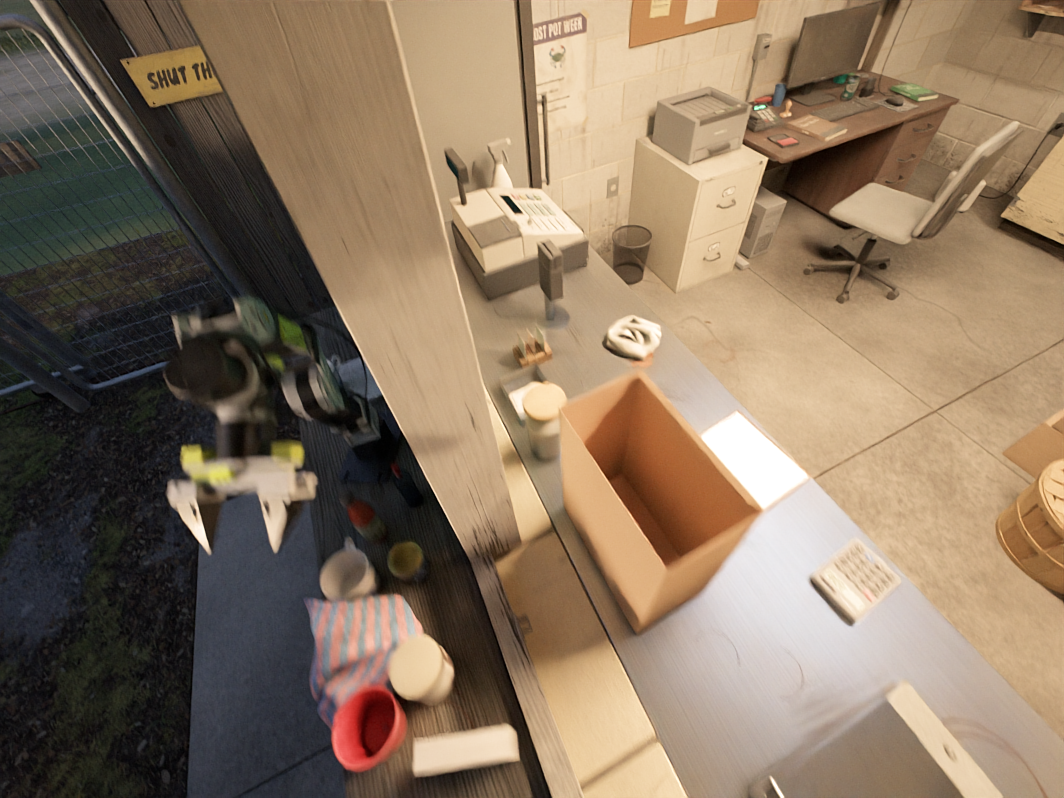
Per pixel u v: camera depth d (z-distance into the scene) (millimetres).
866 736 644
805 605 851
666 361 1260
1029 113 3039
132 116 1858
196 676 1683
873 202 2519
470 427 612
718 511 709
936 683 762
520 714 776
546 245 1224
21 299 3337
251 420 534
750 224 2893
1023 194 2821
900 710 679
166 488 2210
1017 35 2963
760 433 1087
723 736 738
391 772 739
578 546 951
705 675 792
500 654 836
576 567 925
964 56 3237
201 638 1765
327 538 1002
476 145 1680
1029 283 2690
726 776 707
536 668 817
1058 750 699
